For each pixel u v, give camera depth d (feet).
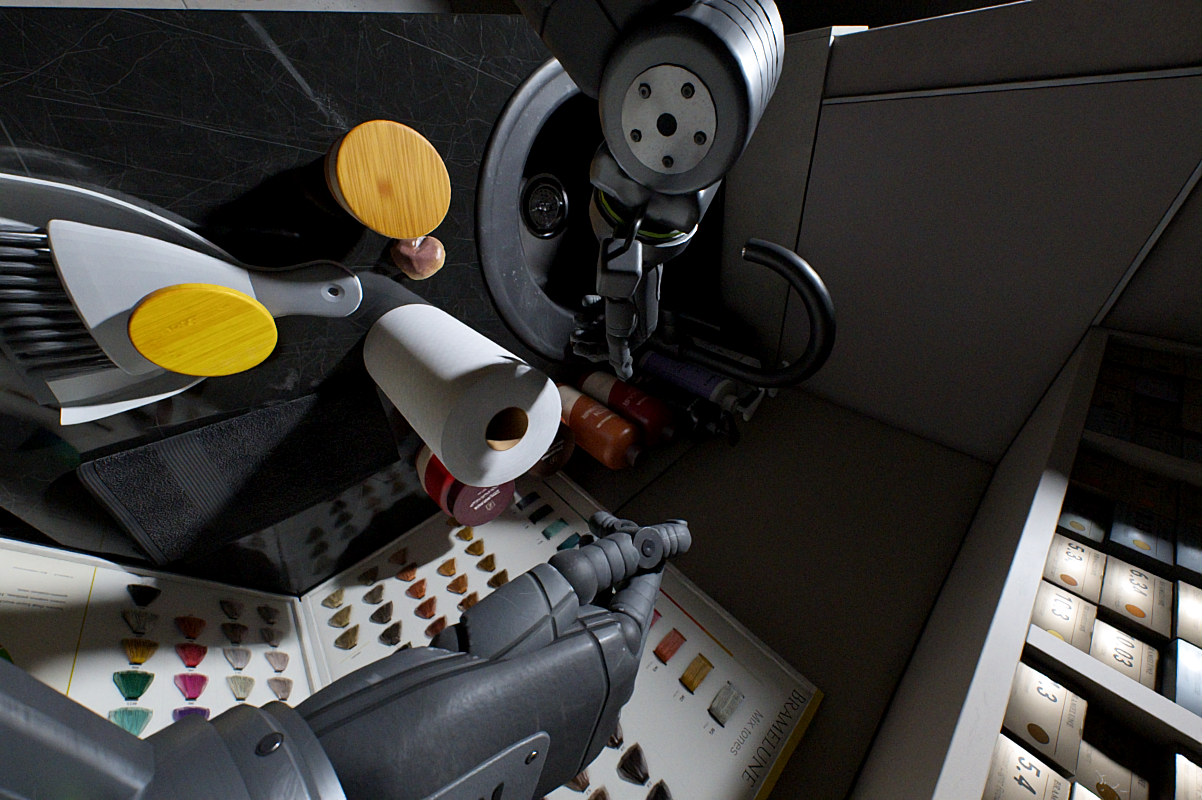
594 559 0.433
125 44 0.956
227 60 1.068
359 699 0.290
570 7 0.505
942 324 2.023
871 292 2.197
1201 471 1.065
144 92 1.000
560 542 1.903
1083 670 0.755
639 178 0.623
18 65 0.877
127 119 0.998
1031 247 1.669
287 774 0.233
